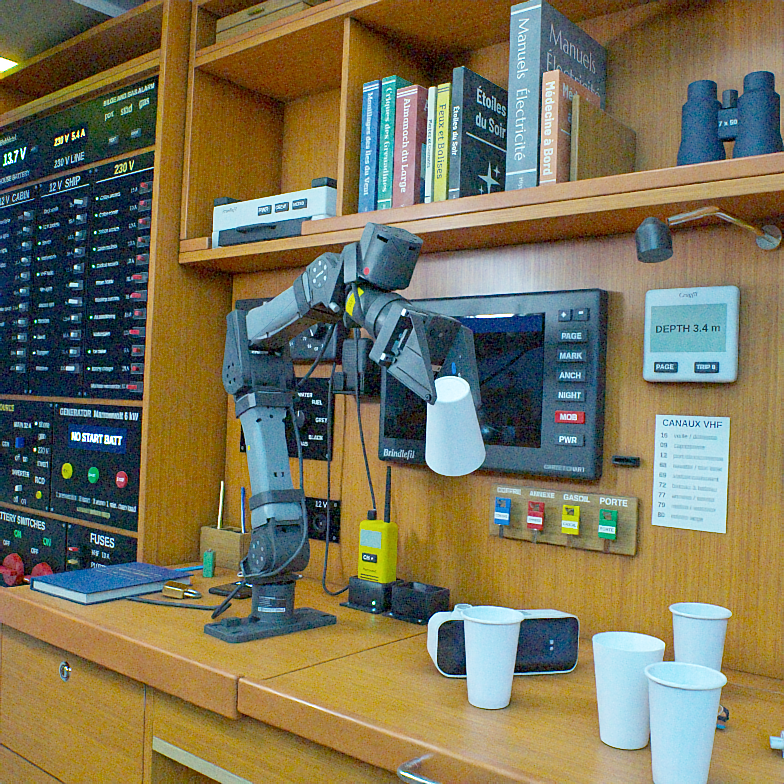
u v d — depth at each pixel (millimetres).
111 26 1739
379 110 1366
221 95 1689
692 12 1258
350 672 1030
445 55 1539
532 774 727
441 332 991
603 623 1205
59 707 1245
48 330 1877
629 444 1191
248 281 1715
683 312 1125
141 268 1656
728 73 1221
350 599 1378
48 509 1850
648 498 1170
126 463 1665
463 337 1002
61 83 2071
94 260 1766
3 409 1998
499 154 1337
